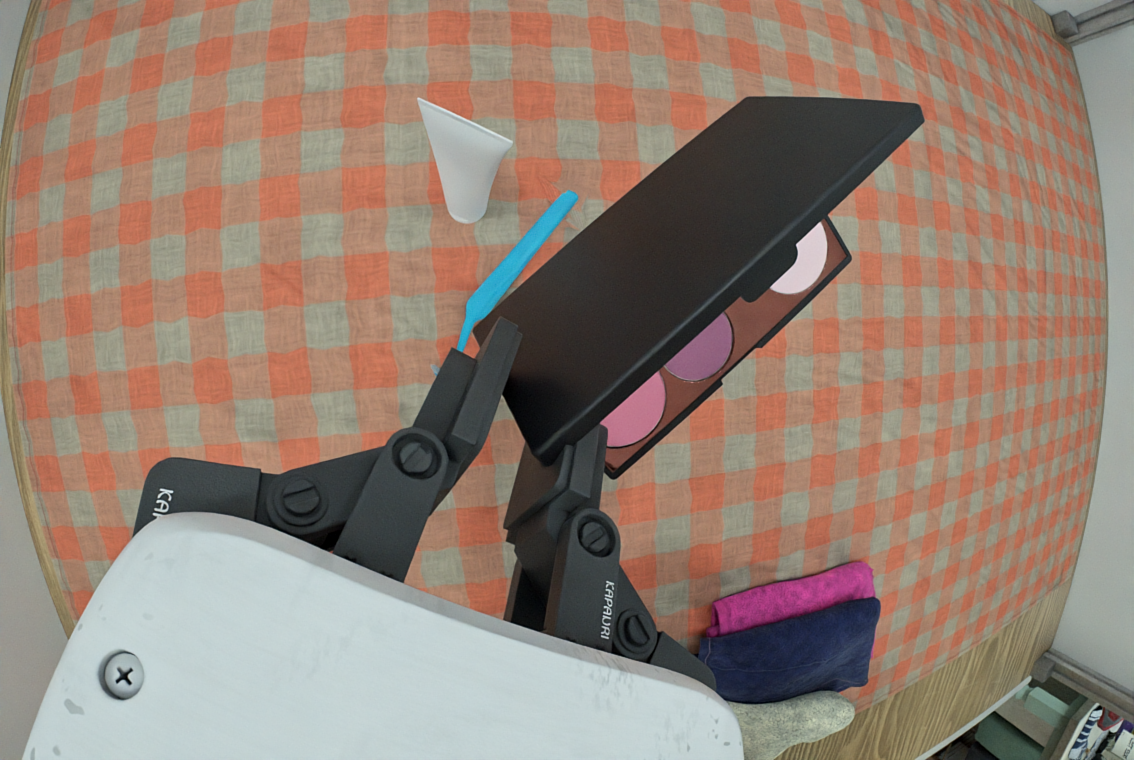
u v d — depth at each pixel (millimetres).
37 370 256
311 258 304
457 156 212
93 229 259
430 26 300
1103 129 486
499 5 309
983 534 498
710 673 94
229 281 292
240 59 271
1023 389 488
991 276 451
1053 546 567
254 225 292
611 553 91
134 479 287
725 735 63
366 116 300
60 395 264
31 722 199
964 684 549
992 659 563
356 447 325
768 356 388
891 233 407
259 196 290
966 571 498
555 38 321
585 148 337
